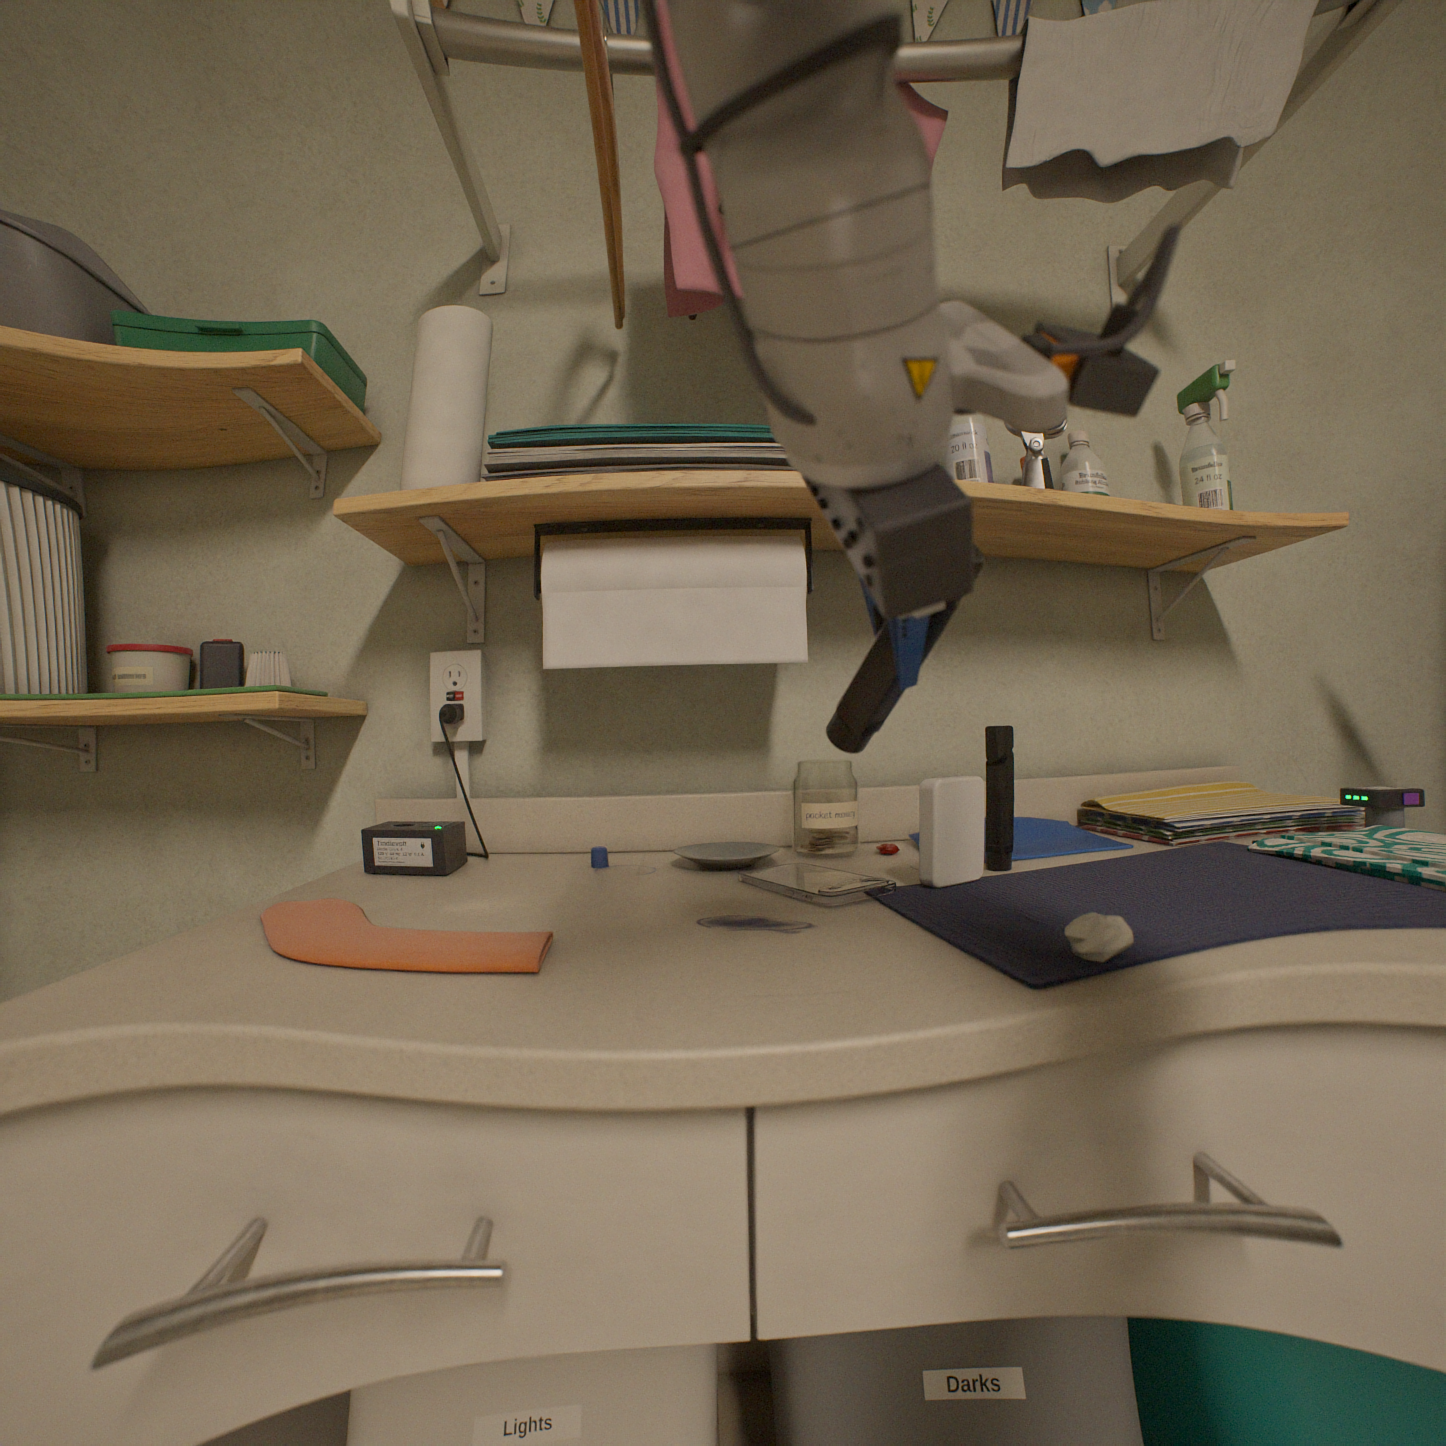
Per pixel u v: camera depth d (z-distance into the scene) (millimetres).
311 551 891
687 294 686
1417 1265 353
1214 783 889
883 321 202
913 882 648
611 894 644
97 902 871
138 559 873
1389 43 978
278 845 890
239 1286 279
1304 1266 350
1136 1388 643
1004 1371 515
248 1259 316
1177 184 695
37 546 739
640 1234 328
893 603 275
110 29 874
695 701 923
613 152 629
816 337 209
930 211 187
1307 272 978
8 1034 294
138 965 371
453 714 839
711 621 748
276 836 889
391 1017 326
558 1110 325
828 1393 509
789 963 431
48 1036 288
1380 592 989
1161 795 865
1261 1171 349
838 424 234
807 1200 333
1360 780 989
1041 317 952
